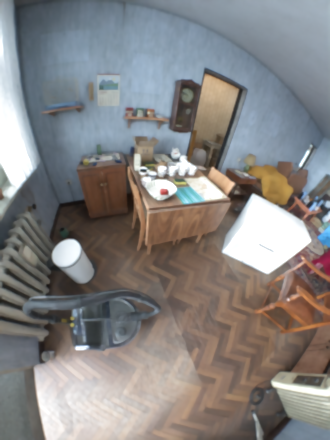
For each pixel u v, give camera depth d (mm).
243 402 493
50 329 800
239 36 593
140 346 866
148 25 555
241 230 1303
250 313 1099
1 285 454
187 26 592
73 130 1213
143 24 539
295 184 2449
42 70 596
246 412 419
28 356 485
